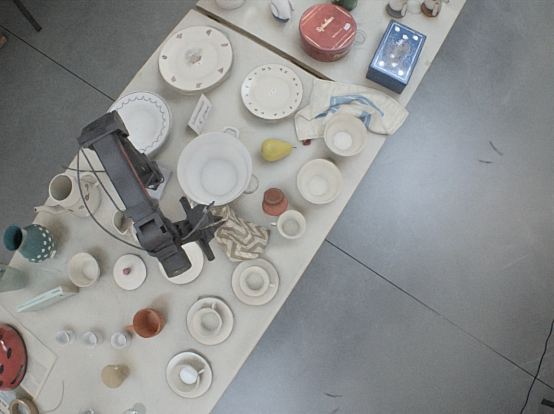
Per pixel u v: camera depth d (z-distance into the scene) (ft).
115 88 6.985
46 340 3.861
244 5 4.562
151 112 4.194
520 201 6.631
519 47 7.215
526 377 6.062
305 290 6.366
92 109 6.914
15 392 3.736
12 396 3.724
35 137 6.825
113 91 6.974
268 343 6.216
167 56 4.267
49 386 3.768
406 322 6.271
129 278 3.926
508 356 6.143
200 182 4.138
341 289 6.369
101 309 3.932
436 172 6.715
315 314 6.299
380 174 6.704
